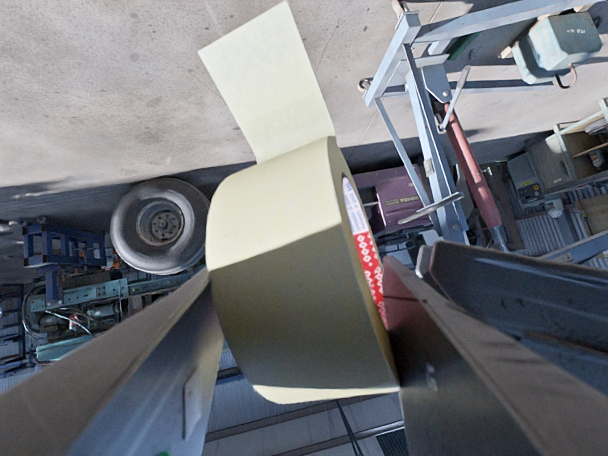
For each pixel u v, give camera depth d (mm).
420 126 1624
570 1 1404
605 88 2995
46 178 2435
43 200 2856
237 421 7665
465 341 53
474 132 3484
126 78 1547
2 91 1464
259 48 112
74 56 1352
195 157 2620
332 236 68
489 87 2091
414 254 4205
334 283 67
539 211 5093
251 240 76
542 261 86
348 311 67
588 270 80
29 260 3164
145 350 51
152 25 1280
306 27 1462
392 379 74
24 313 3297
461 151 1584
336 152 107
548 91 2784
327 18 1435
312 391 82
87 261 3772
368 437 6686
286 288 71
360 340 68
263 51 112
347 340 69
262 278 73
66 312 3315
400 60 1570
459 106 2706
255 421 7644
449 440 55
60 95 1569
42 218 3226
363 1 1382
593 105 3414
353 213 137
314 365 74
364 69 1884
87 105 1686
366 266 139
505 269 90
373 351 69
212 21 1321
